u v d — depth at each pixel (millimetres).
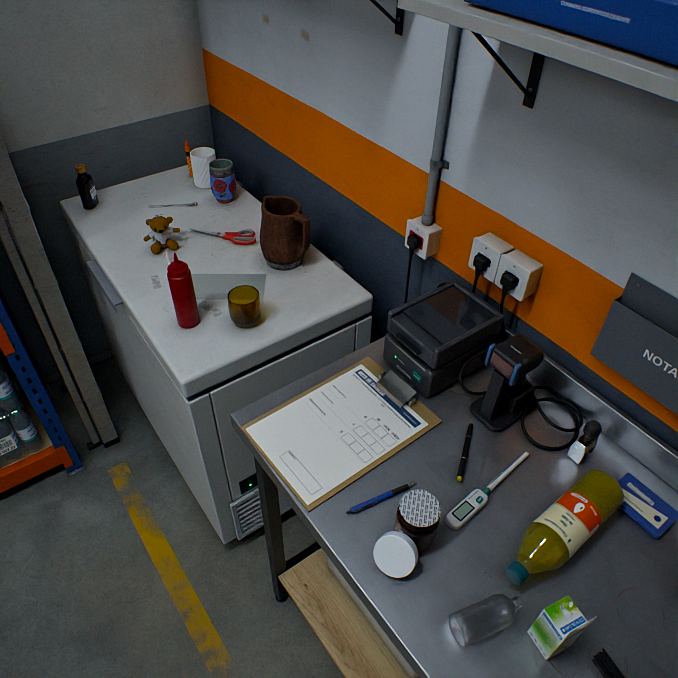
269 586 1757
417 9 768
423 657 800
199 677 1554
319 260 1613
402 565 869
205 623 1666
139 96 1921
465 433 1105
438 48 1095
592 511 901
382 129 1334
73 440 2148
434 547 928
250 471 1626
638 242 912
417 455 1064
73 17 1662
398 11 1136
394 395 1158
